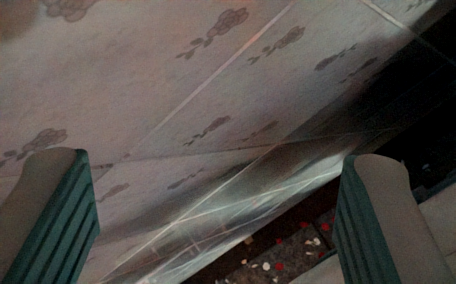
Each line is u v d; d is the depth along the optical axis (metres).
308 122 0.484
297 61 0.311
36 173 0.106
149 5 0.175
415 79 0.598
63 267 0.102
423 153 1.063
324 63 0.345
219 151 0.398
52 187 0.103
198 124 0.312
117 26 0.175
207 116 0.308
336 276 0.428
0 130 0.193
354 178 0.106
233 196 0.619
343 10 0.278
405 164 1.079
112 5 0.163
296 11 0.245
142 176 0.344
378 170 0.106
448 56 0.584
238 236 1.128
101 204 0.349
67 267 0.104
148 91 0.234
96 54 0.183
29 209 0.096
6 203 0.099
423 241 0.090
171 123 0.285
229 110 0.322
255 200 0.761
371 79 0.470
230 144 0.396
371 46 0.372
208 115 0.308
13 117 0.190
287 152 0.559
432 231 0.387
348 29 0.311
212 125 0.329
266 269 1.258
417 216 0.096
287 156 0.581
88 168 0.116
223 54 0.243
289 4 0.238
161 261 0.783
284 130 0.457
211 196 0.540
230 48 0.241
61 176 0.106
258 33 0.247
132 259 0.616
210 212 0.627
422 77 0.612
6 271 0.083
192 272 1.306
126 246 0.526
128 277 0.737
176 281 1.280
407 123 0.990
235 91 0.297
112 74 0.202
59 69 0.179
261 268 1.268
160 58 0.212
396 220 0.093
